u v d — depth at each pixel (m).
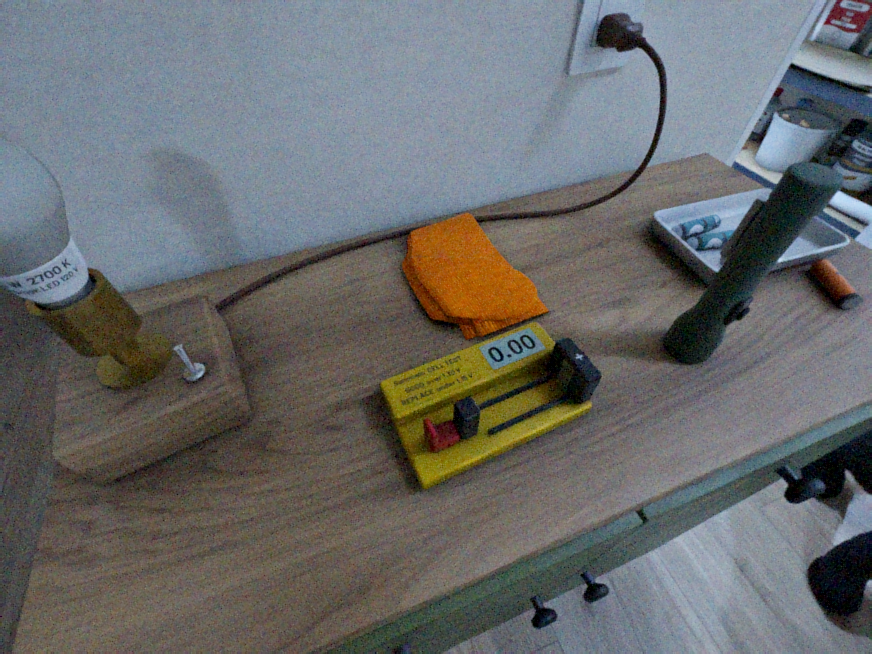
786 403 0.292
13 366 1.351
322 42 0.319
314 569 0.232
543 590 0.430
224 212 0.389
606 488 0.257
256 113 0.338
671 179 0.488
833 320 0.341
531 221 0.440
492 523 0.245
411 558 0.234
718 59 0.463
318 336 0.343
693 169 0.502
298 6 0.299
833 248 0.369
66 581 0.231
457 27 0.345
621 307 0.356
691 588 0.907
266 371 0.321
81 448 0.232
